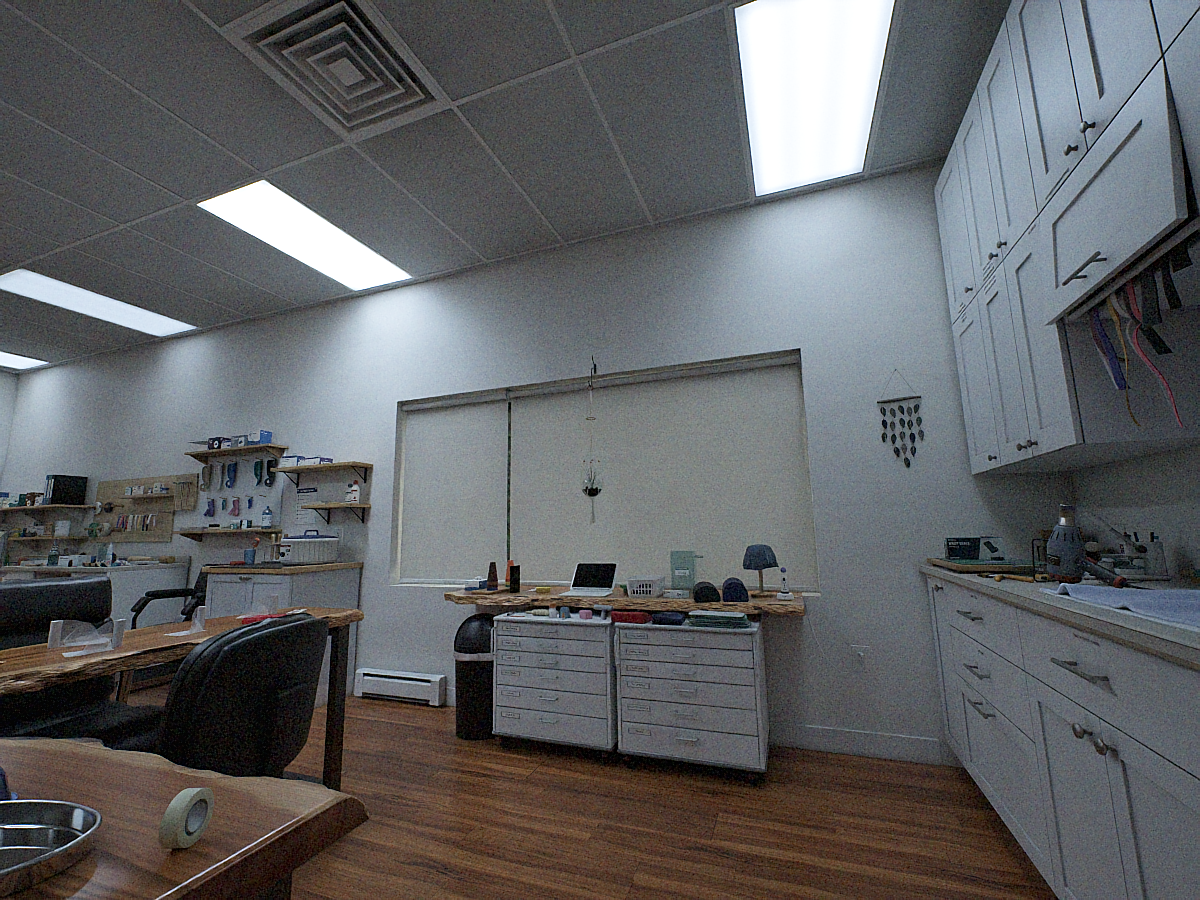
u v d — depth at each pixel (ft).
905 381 8.694
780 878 5.324
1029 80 5.440
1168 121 3.565
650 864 5.586
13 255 11.389
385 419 12.668
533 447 11.391
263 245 11.176
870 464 8.706
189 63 6.871
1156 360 4.954
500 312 11.886
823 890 5.137
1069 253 4.890
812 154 8.726
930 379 8.566
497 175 9.127
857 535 8.625
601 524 10.568
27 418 18.748
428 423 12.526
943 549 8.164
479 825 6.394
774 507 9.418
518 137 8.261
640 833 6.162
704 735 7.461
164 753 3.256
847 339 9.117
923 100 7.689
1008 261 6.250
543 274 11.611
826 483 8.908
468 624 9.503
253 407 14.457
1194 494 5.392
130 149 8.363
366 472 12.619
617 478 10.585
